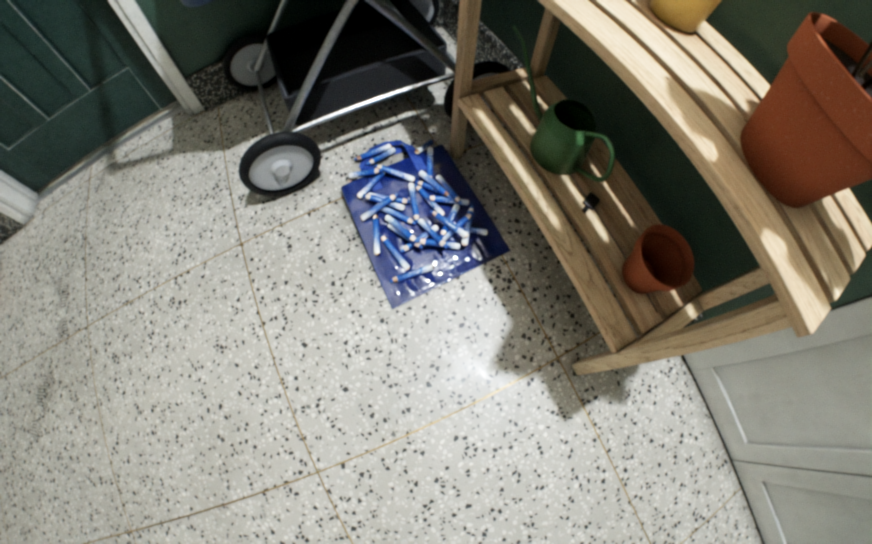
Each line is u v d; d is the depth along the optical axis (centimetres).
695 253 64.4
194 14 75.1
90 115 85.6
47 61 62.1
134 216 89.1
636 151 69.3
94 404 68.5
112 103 88.1
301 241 87.4
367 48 94.6
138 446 66.2
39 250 83.7
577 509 66.7
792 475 49.6
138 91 91.4
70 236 85.9
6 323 73.3
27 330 73.4
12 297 76.7
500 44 96.0
